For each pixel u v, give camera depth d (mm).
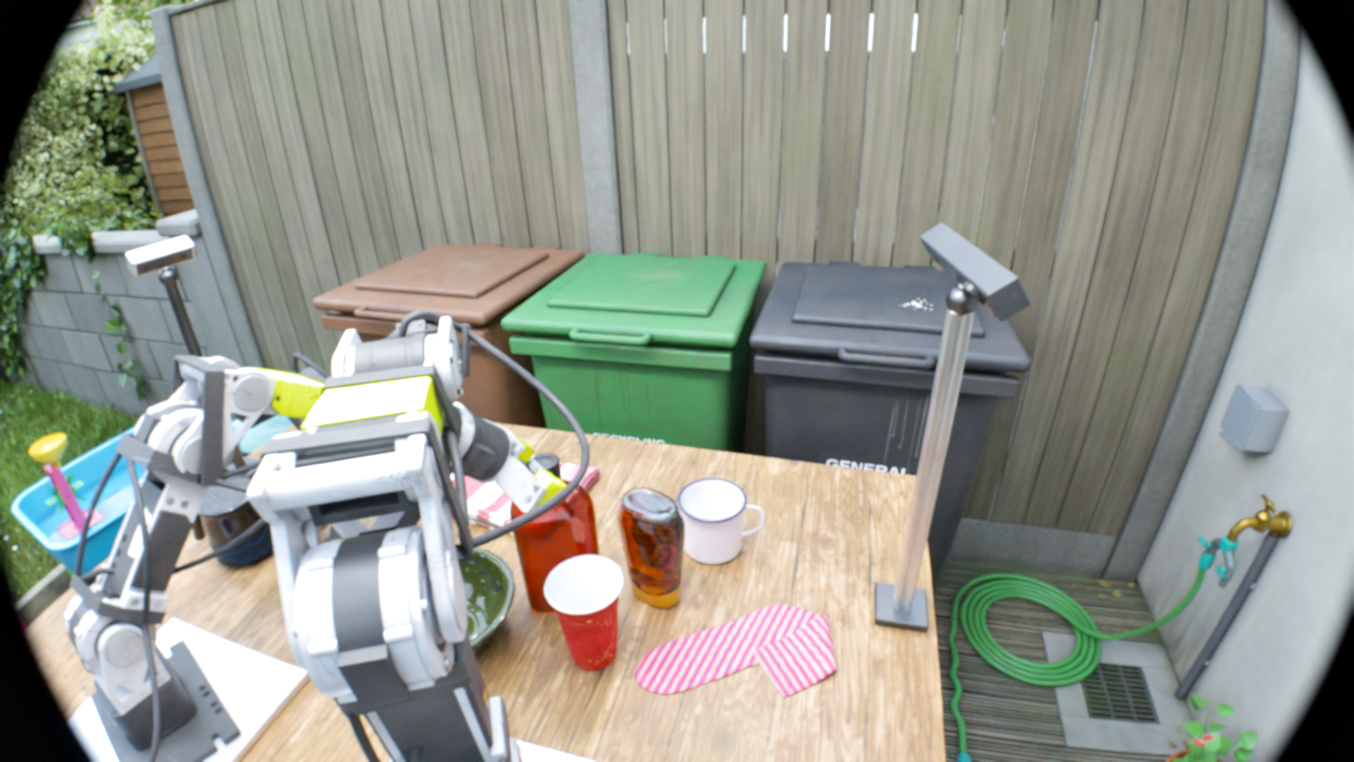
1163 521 1705
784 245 1675
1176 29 1198
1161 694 1444
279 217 2104
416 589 274
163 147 4613
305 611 260
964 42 1345
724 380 1265
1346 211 997
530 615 718
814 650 655
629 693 623
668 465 985
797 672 637
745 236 1692
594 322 1231
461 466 390
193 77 1936
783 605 721
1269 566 1185
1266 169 1242
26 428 2856
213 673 615
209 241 2225
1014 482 1807
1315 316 1115
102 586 504
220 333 2444
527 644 681
